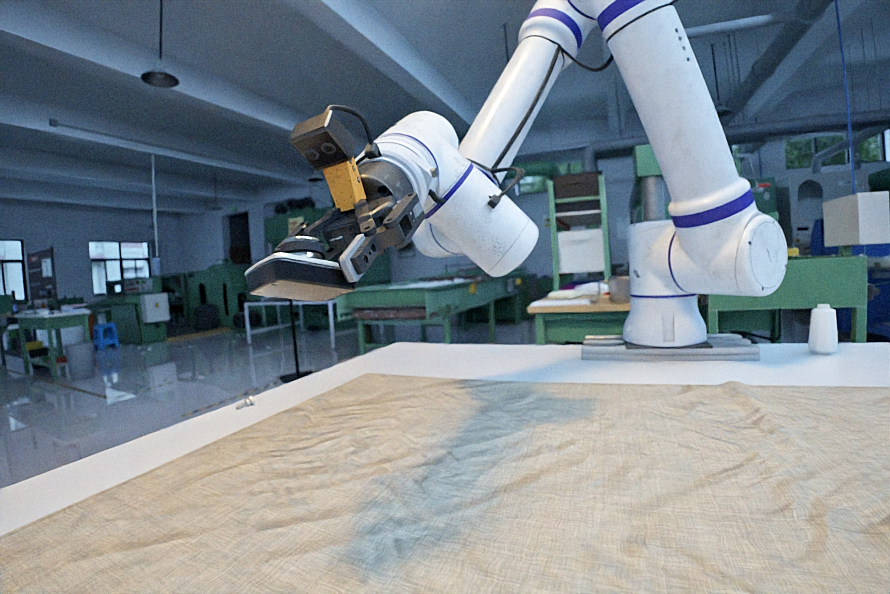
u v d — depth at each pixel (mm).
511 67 695
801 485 326
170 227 13147
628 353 878
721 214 648
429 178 421
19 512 349
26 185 8128
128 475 436
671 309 831
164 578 270
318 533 334
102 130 5703
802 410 497
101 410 2892
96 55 3601
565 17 685
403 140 429
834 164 6245
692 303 836
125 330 6524
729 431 466
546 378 796
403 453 498
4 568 269
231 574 279
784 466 359
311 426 600
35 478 421
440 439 536
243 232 13473
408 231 328
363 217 324
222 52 4494
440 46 4939
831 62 5210
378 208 348
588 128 7869
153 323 6533
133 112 5718
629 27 609
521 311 6809
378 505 379
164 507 369
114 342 6160
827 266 1399
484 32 4654
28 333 4871
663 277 822
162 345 6233
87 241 10673
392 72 4745
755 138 4639
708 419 512
